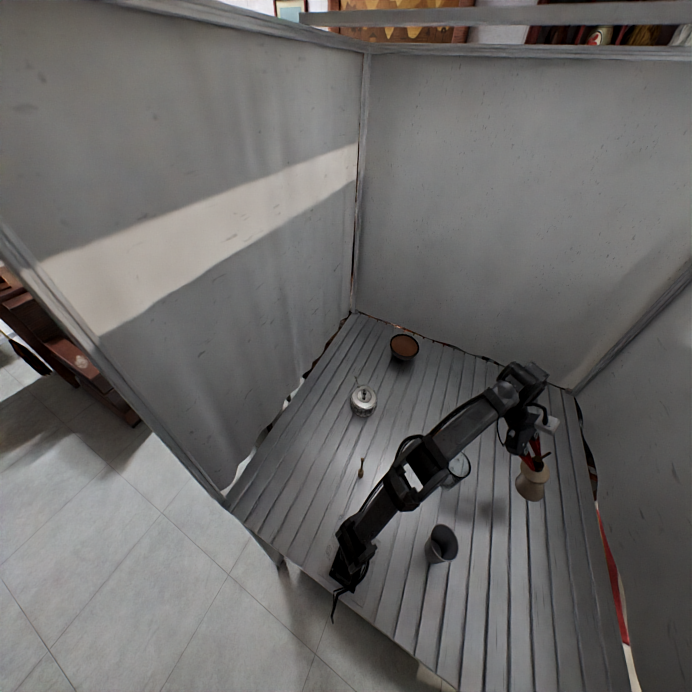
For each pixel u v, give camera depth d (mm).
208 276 547
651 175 694
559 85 686
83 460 1779
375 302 1370
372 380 1136
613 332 940
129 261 400
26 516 1551
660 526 639
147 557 1443
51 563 1411
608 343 968
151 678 1160
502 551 740
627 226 770
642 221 751
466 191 910
